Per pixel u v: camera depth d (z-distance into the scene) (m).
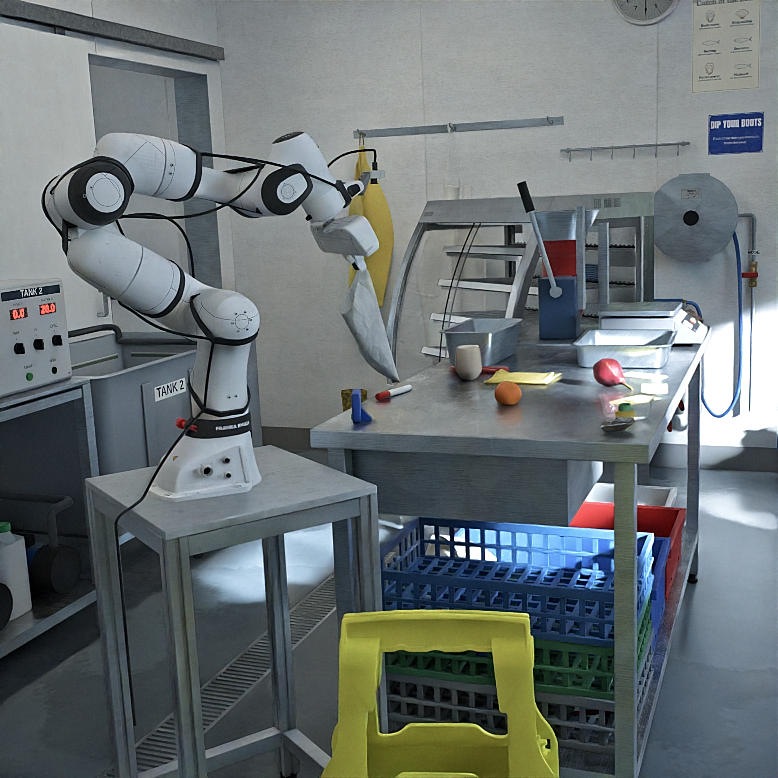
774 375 4.868
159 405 3.643
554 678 2.251
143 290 1.878
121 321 5.995
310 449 5.809
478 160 5.177
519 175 5.119
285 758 2.464
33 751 2.682
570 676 2.248
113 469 3.408
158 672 3.107
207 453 1.983
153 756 2.645
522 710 1.010
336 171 5.457
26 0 4.158
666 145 4.810
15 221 4.047
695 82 4.750
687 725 2.669
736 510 4.398
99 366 4.387
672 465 5.112
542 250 3.209
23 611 3.125
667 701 2.797
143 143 1.870
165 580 1.811
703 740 2.593
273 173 2.033
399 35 5.201
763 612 3.347
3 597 2.975
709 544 3.999
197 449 1.984
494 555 3.072
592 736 2.238
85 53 4.423
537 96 5.016
